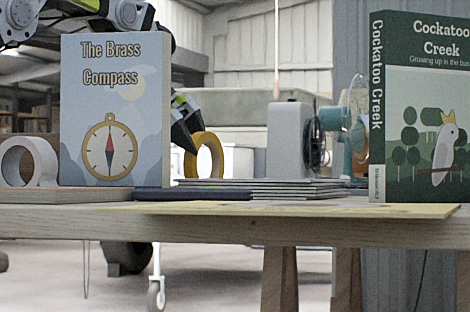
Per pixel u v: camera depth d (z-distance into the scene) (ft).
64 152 4.734
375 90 4.347
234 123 22.217
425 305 14.472
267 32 46.064
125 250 25.857
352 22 14.886
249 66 46.039
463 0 14.417
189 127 5.806
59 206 3.652
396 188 4.305
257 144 21.947
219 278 25.686
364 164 13.208
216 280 25.194
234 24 46.549
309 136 9.260
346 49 14.896
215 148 5.767
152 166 4.611
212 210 2.965
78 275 26.227
